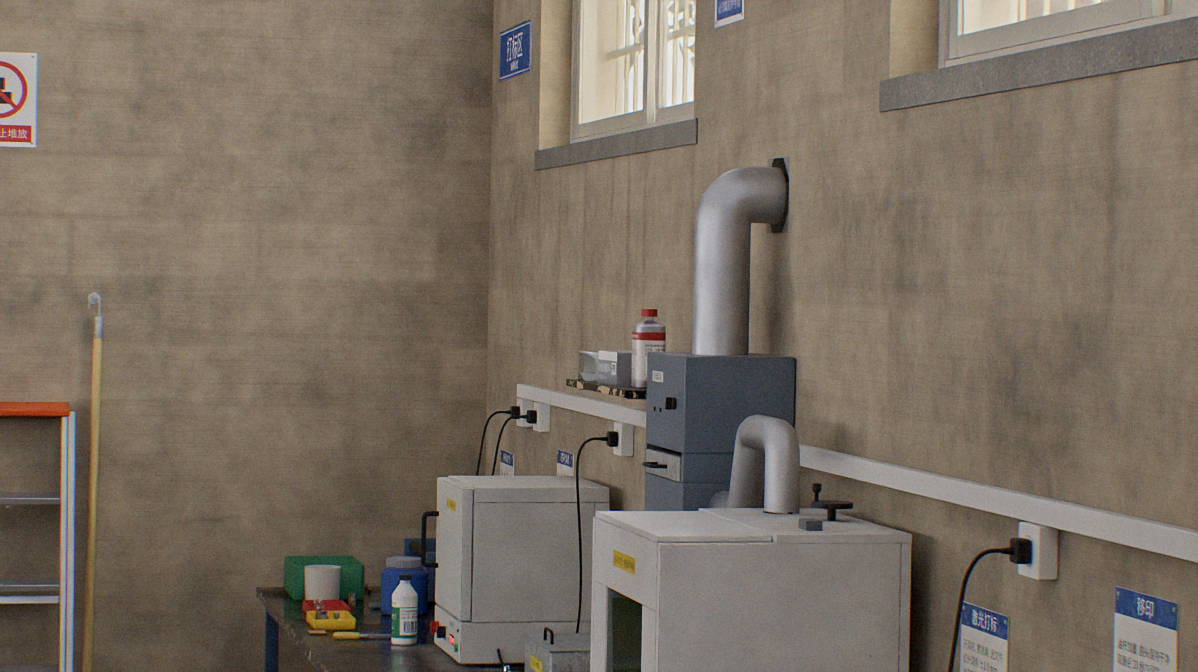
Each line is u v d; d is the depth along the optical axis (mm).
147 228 8620
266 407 8724
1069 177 4164
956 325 4636
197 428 8674
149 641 8658
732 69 6036
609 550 4990
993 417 4463
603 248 7258
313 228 8742
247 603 8727
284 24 8702
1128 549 3934
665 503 5621
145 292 8624
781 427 5112
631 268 6945
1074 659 4122
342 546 8793
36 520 8566
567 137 8130
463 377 8870
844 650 4703
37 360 8552
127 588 8638
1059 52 4194
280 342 8728
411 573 7928
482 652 6911
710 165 6208
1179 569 3767
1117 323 3982
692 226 6357
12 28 8505
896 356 4937
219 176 8668
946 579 4669
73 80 8553
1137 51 3911
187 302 8656
